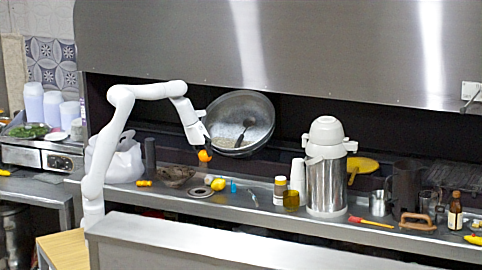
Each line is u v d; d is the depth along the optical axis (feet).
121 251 7.570
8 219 18.283
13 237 18.434
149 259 7.476
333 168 14.217
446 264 15.894
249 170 15.856
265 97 16.025
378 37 13.651
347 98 14.158
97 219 14.106
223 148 15.526
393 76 13.744
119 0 15.287
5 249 17.876
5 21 18.144
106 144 13.702
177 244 7.378
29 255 18.798
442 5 13.113
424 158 15.343
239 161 15.882
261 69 14.603
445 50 13.299
